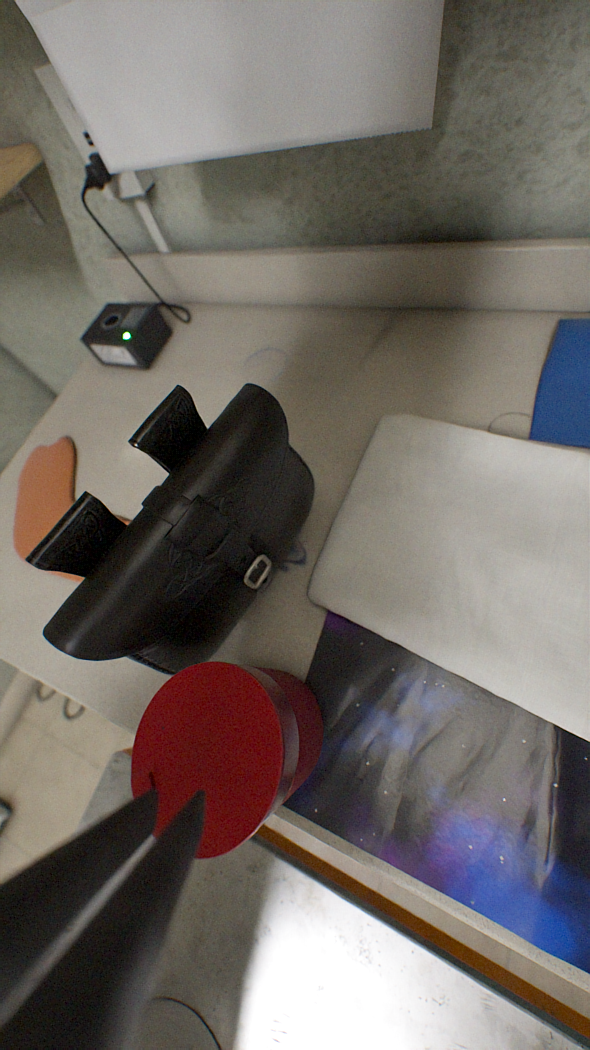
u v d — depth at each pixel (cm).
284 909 33.6
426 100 20.3
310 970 31.5
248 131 24.4
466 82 29.8
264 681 19.7
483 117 31.2
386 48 19.1
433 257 39.5
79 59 24.0
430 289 42.7
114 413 50.2
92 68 24.2
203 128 25.1
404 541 31.9
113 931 5.8
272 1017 30.8
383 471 34.8
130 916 6.2
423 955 30.3
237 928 33.8
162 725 19.0
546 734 24.6
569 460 30.4
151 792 12.1
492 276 39.1
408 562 31.1
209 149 26.1
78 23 22.4
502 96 29.8
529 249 35.8
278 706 18.6
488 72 28.9
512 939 21.2
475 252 37.7
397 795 25.1
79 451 48.4
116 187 44.9
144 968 6.0
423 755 25.7
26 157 46.0
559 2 25.1
